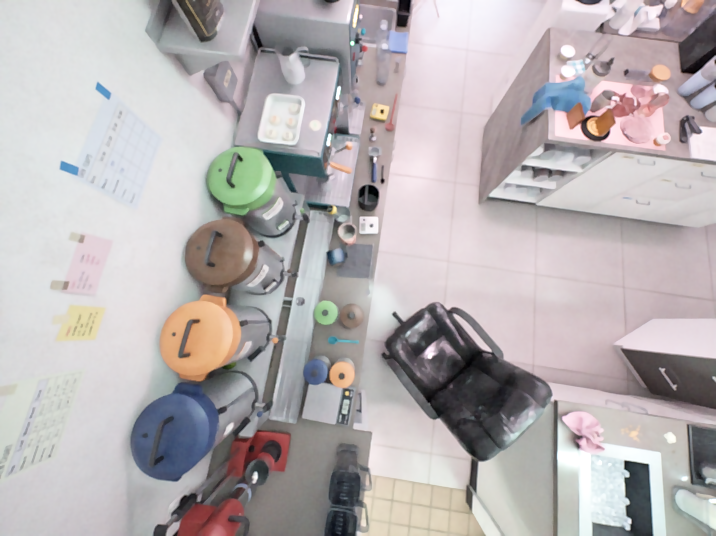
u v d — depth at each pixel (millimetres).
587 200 2166
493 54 2792
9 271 442
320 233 1433
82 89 507
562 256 2372
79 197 529
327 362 1235
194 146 824
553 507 1223
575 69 1659
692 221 2241
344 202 1438
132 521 801
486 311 2269
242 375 1051
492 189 2201
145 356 755
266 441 1211
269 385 1286
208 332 759
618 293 2312
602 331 2247
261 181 855
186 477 1052
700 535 1184
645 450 1247
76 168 515
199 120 829
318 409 1230
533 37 2015
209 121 875
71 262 531
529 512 1380
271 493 1197
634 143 1565
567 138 1568
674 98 1630
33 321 485
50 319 510
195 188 856
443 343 1723
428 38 2824
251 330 913
